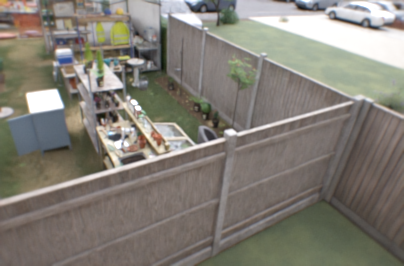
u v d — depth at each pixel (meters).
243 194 3.501
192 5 19.103
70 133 5.833
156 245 3.054
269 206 4.023
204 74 7.207
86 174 4.845
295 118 3.292
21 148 4.830
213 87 6.981
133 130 4.104
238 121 6.381
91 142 5.619
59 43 9.517
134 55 9.406
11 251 2.140
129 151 4.064
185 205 2.990
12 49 9.900
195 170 2.811
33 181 4.602
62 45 9.563
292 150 3.620
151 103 7.269
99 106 4.748
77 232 2.390
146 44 8.970
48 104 4.957
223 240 3.756
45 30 9.525
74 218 2.304
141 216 2.714
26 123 4.722
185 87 8.279
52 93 5.328
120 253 2.808
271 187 3.790
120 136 4.341
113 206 2.465
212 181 3.041
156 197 2.695
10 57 9.238
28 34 11.700
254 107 5.815
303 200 4.519
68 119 6.290
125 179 2.389
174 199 2.851
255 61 5.497
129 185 2.388
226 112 6.712
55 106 4.918
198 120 6.722
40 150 5.282
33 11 12.362
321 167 4.315
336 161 4.345
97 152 5.059
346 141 4.194
